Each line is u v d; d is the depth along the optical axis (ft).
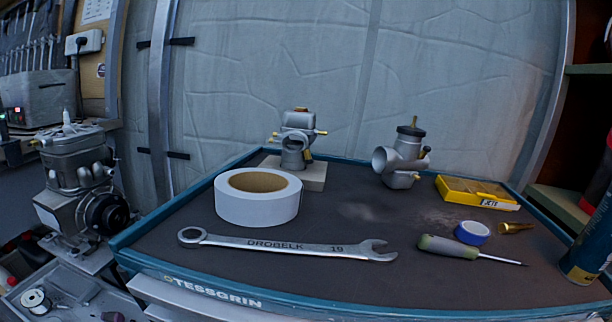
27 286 1.201
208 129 2.404
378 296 0.671
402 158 1.400
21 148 1.267
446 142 2.092
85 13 1.789
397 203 1.338
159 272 0.675
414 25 1.744
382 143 2.203
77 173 1.095
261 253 0.832
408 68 1.915
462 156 2.134
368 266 0.813
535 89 1.727
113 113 2.191
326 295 0.667
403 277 0.761
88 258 1.169
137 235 0.791
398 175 1.416
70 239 1.201
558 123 1.517
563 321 0.520
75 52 1.881
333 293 0.677
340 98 2.113
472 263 0.835
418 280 0.745
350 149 2.280
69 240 1.210
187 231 0.853
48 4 1.599
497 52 1.660
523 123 1.874
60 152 0.963
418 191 1.540
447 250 0.855
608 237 0.549
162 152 2.482
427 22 1.718
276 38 1.986
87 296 1.339
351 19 1.793
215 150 2.503
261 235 0.939
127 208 1.437
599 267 0.569
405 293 0.685
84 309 1.259
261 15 1.872
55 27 1.849
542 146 1.628
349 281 0.733
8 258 1.648
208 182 1.281
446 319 0.562
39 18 1.809
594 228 0.620
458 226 1.037
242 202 0.933
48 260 1.745
